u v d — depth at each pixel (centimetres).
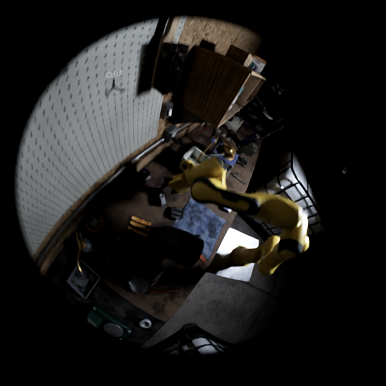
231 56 34.3
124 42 15.1
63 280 36.8
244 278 78.3
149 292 51.9
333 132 475.7
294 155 131.1
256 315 120.0
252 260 65.3
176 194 82.9
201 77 44.9
